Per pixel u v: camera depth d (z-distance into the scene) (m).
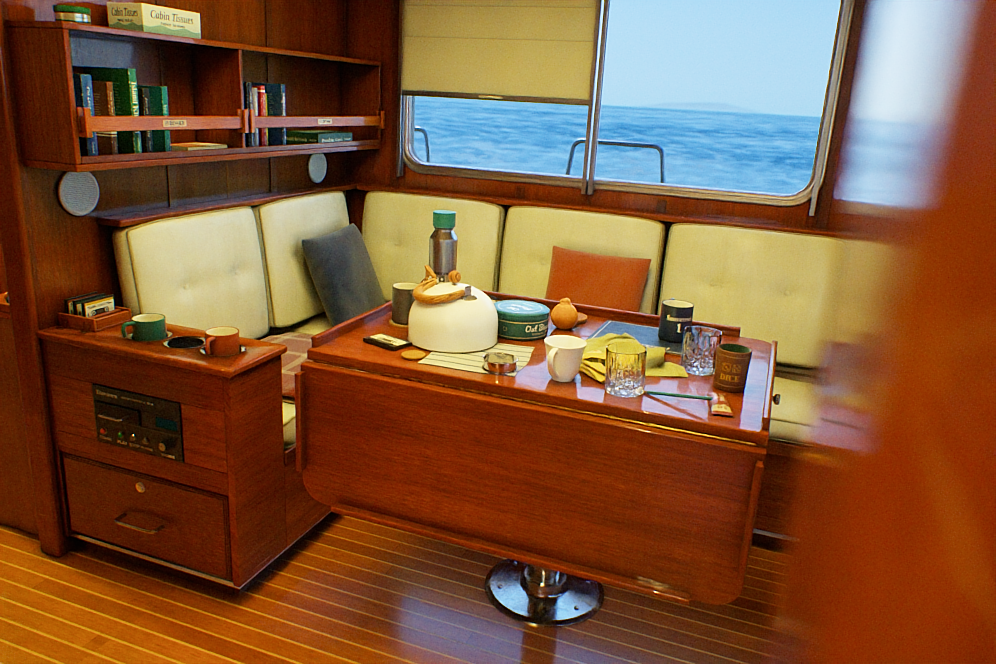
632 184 2.834
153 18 2.004
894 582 0.067
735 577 1.491
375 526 2.403
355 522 2.419
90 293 2.083
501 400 1.590
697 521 1.491
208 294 2.337
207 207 2.385
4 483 2.253
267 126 2.430
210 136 2.390
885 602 0.068
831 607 0.073
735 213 2.737
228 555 1.952
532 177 2.964
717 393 1.579
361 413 1.712
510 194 3.019
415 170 3.133
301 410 1.746
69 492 2.106
